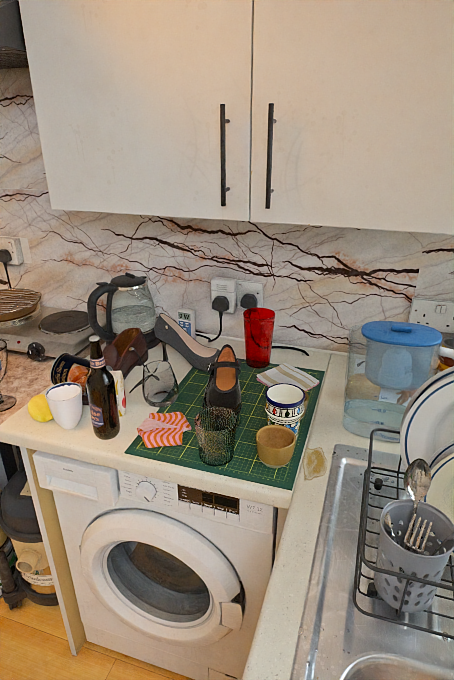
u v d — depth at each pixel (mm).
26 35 966
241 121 907
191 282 1459
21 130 1423
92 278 1569
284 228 1298
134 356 1303
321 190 914
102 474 1074
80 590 1391
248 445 1011
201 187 986
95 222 1476
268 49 841
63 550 1338
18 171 1486
